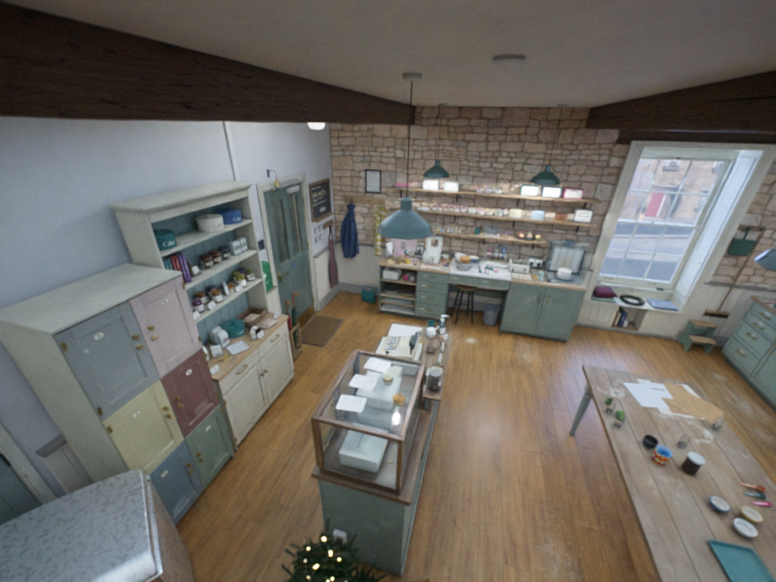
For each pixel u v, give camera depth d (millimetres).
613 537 2529
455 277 4769
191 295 2858
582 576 2305
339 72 1670
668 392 2774
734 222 4088
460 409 3641
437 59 1288
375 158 4984
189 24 889
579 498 2790
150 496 1854
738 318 4573
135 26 919
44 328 1563
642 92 2274
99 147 2103
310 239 4884
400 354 2694
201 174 2880
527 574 2309
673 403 2667
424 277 4904
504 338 4879
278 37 1005
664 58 1183
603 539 2515
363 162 5068
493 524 2595
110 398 1871
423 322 5232
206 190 2602
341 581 1381
